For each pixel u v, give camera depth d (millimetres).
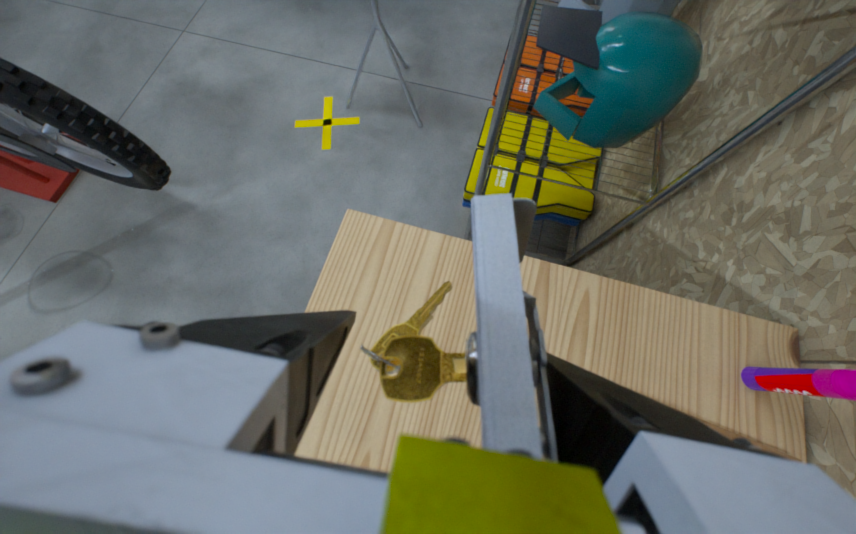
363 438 353
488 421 79
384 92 1667
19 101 824
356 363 378
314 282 1354
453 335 388
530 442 75
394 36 1790
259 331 81
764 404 364
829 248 390
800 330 397
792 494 60
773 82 542
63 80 1695
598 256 1052
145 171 1095
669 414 86
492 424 78
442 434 355
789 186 463
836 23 460
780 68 535
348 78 1697
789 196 459
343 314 120
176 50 1760
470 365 104
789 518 55
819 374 298
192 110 1633
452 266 415
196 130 1595
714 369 375
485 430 78
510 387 81
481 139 1237
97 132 938
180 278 1360
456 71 1711
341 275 411
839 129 416
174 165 1532
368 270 413
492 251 99
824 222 404
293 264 1378
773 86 540
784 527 53
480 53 1750
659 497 59
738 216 538
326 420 359
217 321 82
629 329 390
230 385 56
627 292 404
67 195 1483
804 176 445
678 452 64
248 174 1516
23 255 1392
